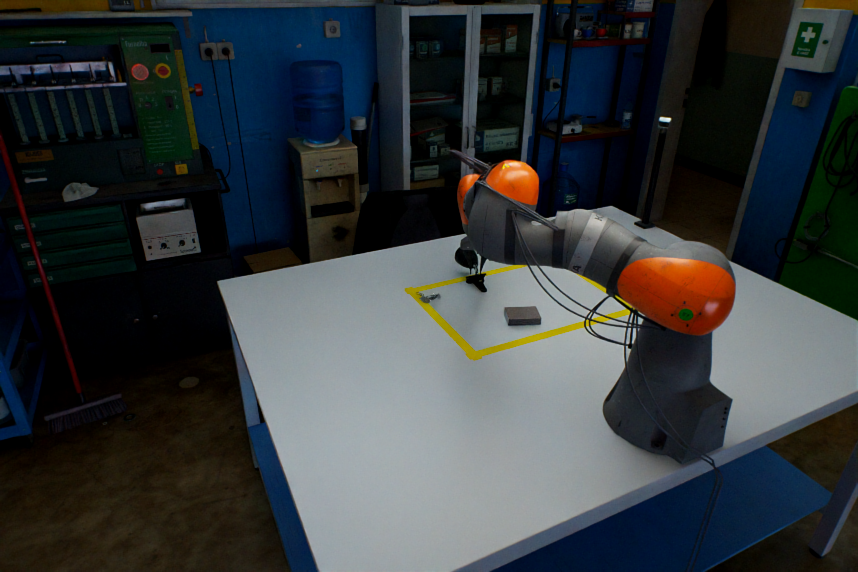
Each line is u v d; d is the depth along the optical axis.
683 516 1.859
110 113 2.550
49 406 2.661
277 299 1.861
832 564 1.975
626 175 4.265
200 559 1.974
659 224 4.657
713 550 1.750
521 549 1.109
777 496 1.933
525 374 1.521
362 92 3.486
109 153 2.522
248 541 2.038
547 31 3.769
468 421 1.360
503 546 1.064
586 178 4.492
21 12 2.584
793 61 3.179
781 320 1.769
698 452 1.227
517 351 1.614
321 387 1.468
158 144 2.586
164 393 2.749
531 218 1.216
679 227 4.605
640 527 1.821
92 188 2.465
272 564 1.960
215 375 2.874
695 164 5.911
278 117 3.349
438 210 2.808
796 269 3.002
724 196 5.259
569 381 1.497
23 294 2.711
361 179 3.274
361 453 1.267
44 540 2.036
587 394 1.451
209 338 2.920
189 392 2.757
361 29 3.327
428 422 1.356
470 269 1.938
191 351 3.055
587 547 1.756
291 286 1.938
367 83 3.475
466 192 1.521
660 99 4.207
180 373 2.887
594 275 1.215
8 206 2.329
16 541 2.031
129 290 2.653
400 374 1.518
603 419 1.370
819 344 1.655
